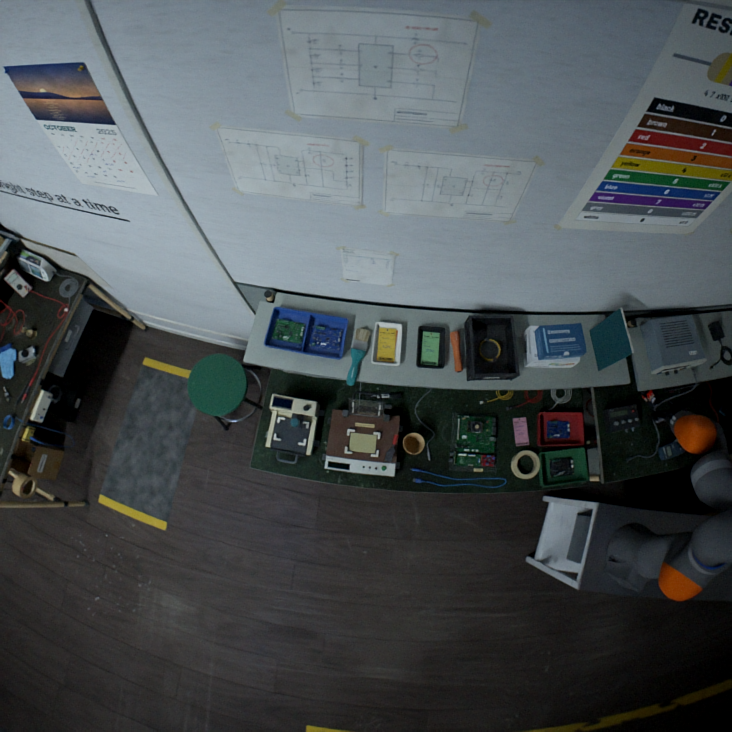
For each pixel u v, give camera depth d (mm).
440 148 672
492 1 466
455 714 666
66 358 1350
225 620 962
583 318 1155
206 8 509
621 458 1049
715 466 627
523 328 1140
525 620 988
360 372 1040
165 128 707
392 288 1122
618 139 606
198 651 820
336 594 1123
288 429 1142
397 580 1184
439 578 1187
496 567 1209
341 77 580
